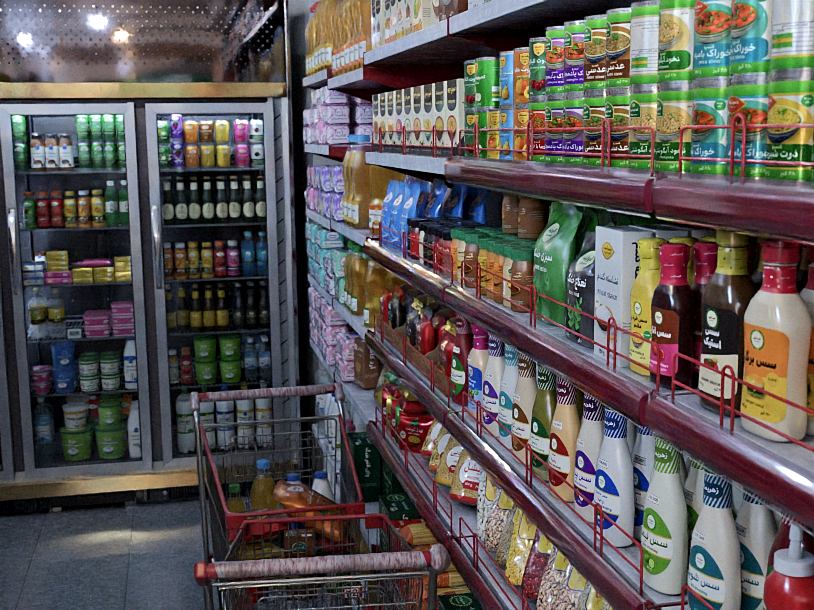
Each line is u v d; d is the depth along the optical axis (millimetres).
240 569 2101
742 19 1129
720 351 1224
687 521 1400
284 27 5012
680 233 1478
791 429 1117
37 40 4787
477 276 2121
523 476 1909
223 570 2098
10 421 5031
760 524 1275
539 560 2039
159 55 4910
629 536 1452
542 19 1918
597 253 1551
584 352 1595
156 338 5148
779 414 1117
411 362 2824
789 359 1107
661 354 1364
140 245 5015
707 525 1275
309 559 2124
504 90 1940
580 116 1619
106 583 4359
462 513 2539
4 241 4929
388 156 2877
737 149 1151
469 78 2168
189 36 5080
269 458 5310
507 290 1998
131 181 4962
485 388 2154
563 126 1649
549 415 1845
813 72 1043
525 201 2117
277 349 5234
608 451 1565
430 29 2359
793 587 1113
